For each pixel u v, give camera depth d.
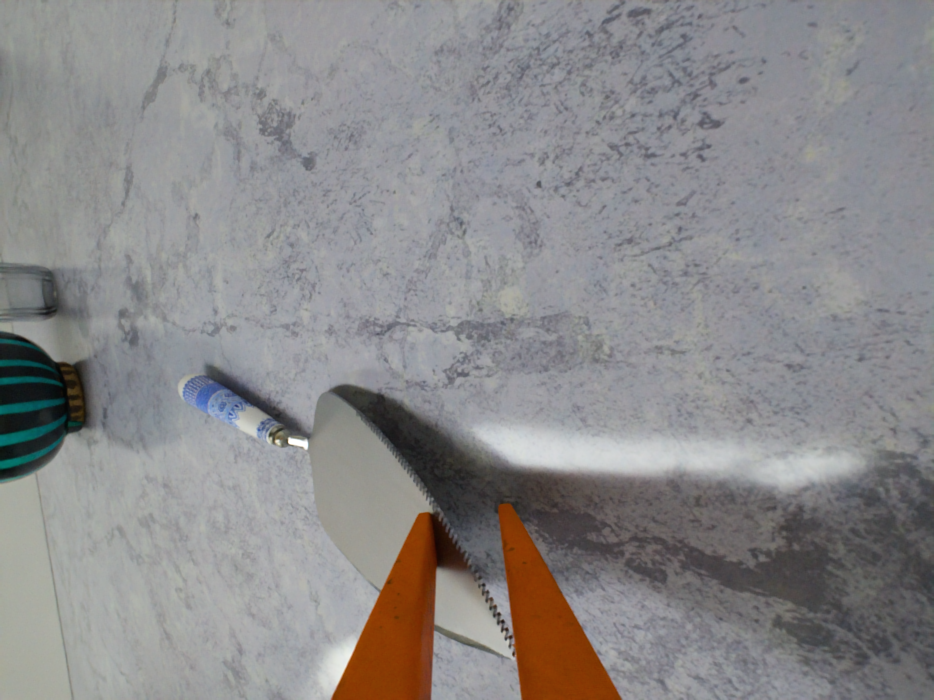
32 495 0.762
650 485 0.117
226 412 0.236
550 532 0.138
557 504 0.135
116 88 0.326
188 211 0.273
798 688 0.102
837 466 0.093
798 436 0.096
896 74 0.081
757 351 0.099
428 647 0.106
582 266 0.122
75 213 0.431
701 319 0.105
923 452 0.085
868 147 0.085
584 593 0.133
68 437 0.567
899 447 0.087
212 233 0.257
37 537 0.765
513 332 0.138
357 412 0.171
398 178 0.161
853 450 0.091
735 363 0.102
